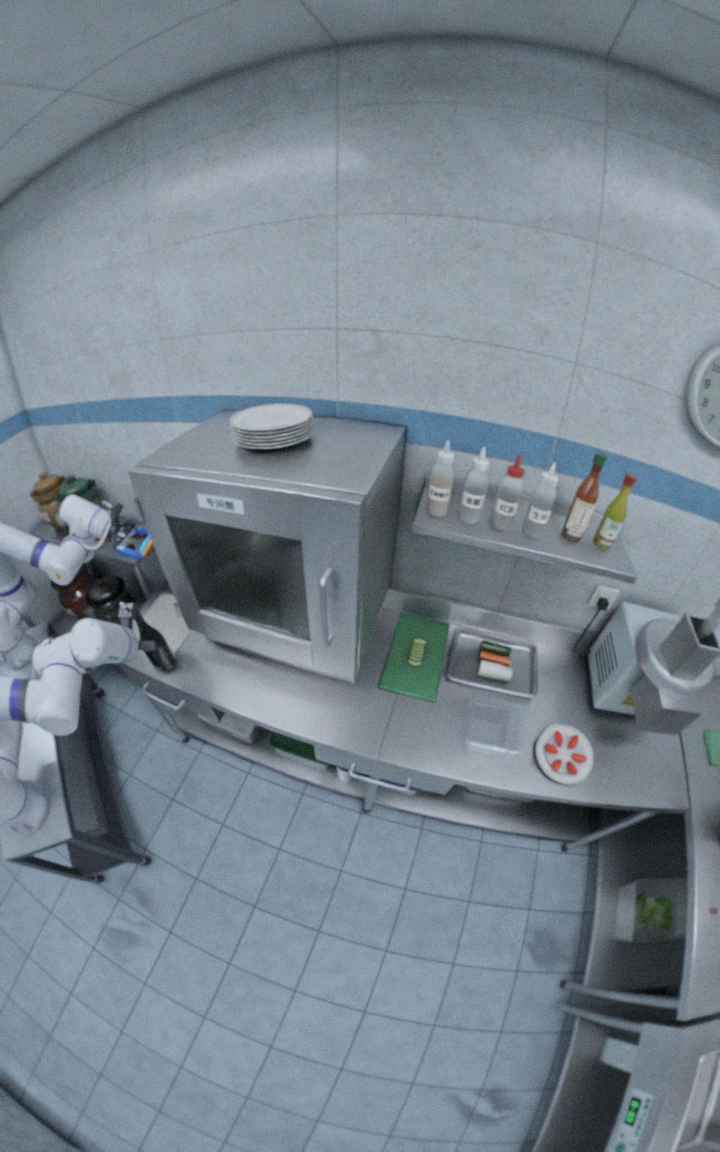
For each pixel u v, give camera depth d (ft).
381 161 1.697
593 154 1.175
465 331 2.458
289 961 3.443
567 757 3.088
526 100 1.044
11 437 4.387
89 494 4.571
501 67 0.888
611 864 3.665
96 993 2.547
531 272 1.980
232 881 4.284
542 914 3.726
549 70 0.786
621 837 3.936
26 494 4.974
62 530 5.146
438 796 4.795
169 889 4.061
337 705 3.663
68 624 6.077
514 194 1.618
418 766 3.171
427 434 3.146
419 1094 1.822
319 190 1.957
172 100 1.383
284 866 4.520
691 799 2.509
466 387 2.757
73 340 3.418
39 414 4.435
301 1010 2.889
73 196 2.102
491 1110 1.437
